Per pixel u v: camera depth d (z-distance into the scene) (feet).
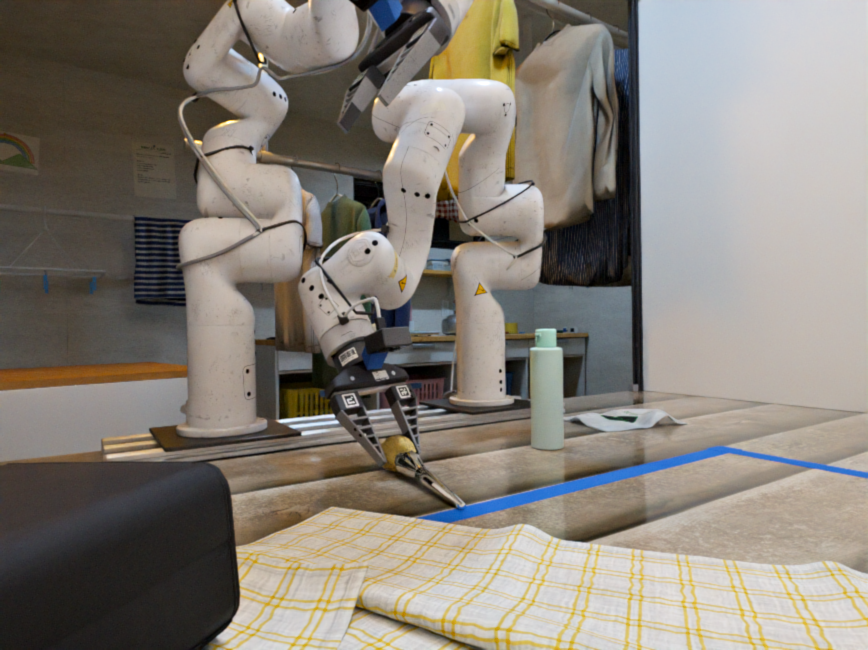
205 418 2.550
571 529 1.545
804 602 1.114
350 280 2.393
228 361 2.570
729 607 1.097
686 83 4.440
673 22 4.529
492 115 2.902
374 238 2.384
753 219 4.016
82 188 9.495
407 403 2.440
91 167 9.571
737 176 4.108
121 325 9.810
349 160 12.321
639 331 4.785
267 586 1.156
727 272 4.181
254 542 1.431
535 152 5.928
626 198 5.434
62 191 9.335
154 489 0.833
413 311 13.238
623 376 13.044
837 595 1.118
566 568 1.286
